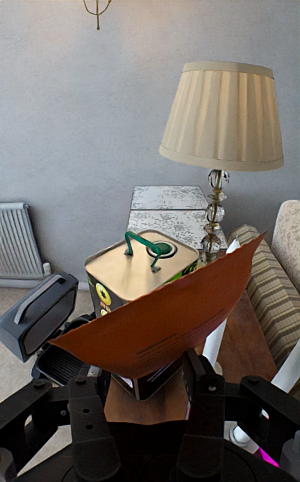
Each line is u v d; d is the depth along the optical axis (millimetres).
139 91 1130
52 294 1122
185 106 438
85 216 1469
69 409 74
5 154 1248
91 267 312
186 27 977
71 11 912
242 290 100
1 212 1378
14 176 1317
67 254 1606
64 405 93
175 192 1235
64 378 1081
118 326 76
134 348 82
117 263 320
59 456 58
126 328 78
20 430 72
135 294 273
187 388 125
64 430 927
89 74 1074
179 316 85
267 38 996
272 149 433
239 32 986
